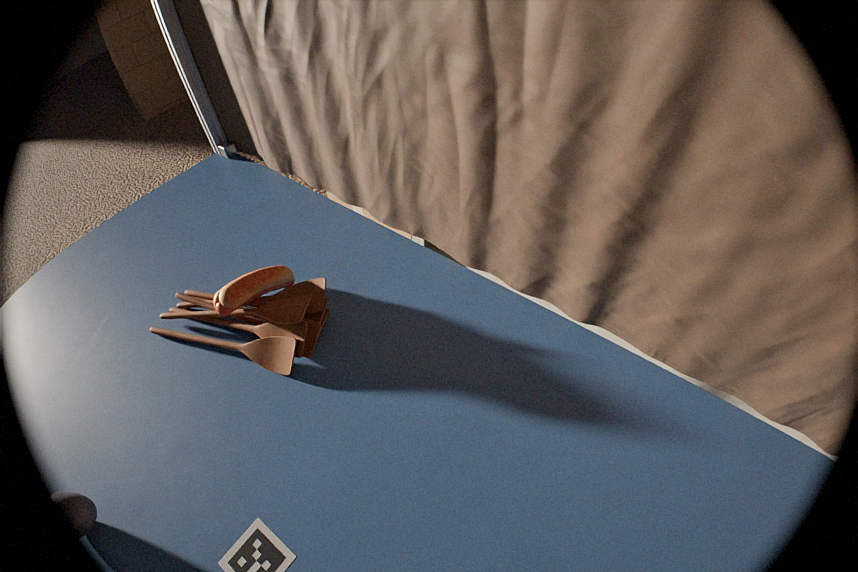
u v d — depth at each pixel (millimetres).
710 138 287
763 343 367
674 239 364
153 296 572
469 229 533
